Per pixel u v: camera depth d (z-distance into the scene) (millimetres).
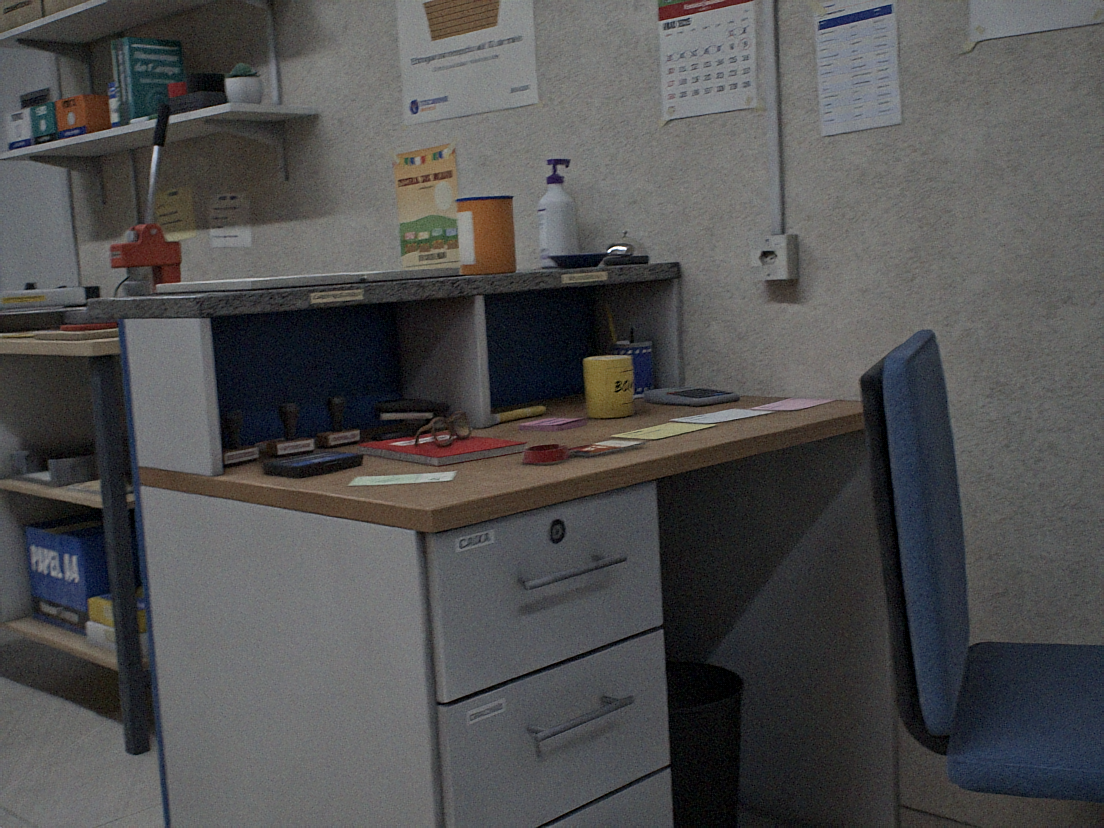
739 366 2372
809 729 2330
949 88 2030
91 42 3875
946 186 2052
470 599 1517
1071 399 1955
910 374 1462
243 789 1813
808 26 2189
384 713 1562
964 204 2035
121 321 1895
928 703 1484
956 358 2075
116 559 2854
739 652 2419
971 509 2088
